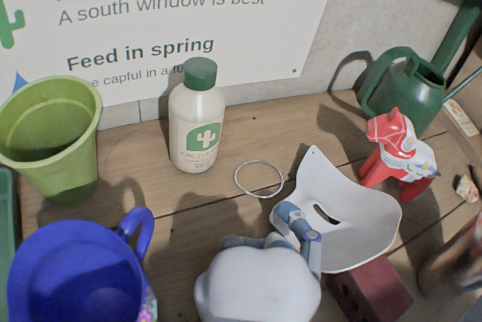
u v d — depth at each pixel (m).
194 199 0.344
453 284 0.255
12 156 0.245
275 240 0.214
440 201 0.407
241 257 0.186
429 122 0.419
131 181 0.343
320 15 0.367
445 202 0.408
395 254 0.341
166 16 0.291
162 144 0.383
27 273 0.166
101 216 0.310
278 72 0.428
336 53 0.447
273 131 0.430
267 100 0.468
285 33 0.373
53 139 0.315
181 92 0.286
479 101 0.579
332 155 0.422
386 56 0.354
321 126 0.454
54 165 0.227
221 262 0.188
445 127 0.532
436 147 0.484
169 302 0.271
